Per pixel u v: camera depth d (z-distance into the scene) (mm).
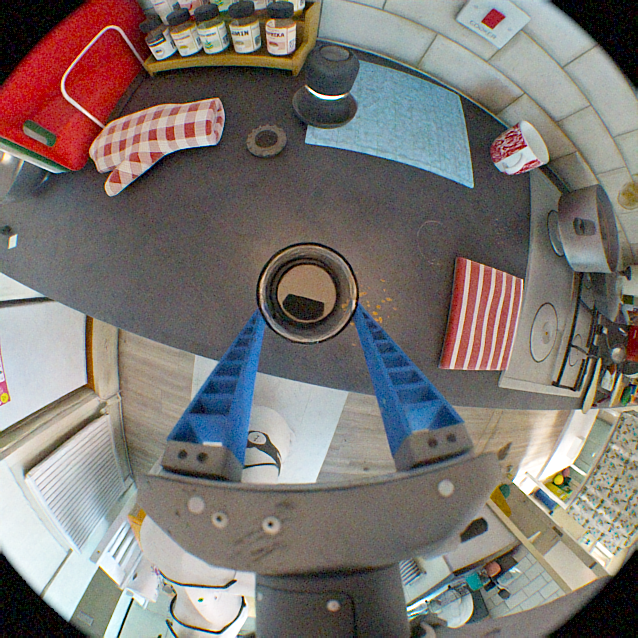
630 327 416
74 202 216
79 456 634
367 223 275
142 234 246
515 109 212
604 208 190
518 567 513
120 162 195
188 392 1193
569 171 252
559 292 327
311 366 293
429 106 251
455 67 195
